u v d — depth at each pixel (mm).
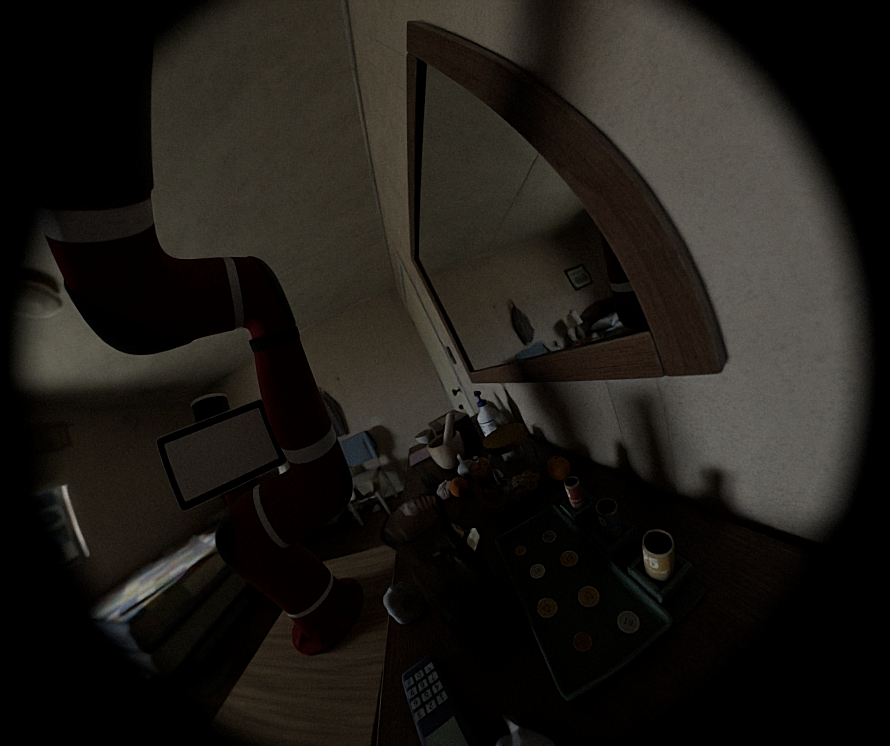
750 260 57
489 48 112
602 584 126
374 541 1379
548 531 235
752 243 52
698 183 67
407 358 2390
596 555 161
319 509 283
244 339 1678
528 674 77
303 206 903
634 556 130
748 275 62
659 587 79
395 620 175
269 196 723
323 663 154
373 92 400
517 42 89
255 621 610
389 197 872
